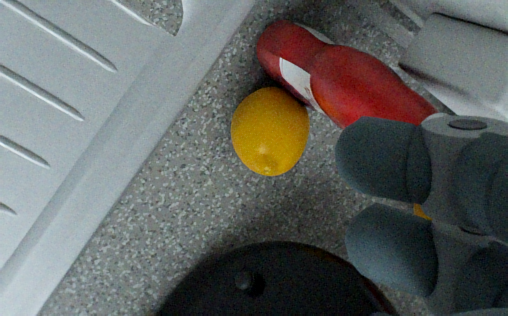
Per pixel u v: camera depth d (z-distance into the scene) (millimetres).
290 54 517
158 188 570
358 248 213
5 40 504
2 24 500
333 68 457
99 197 551
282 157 522
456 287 196
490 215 167
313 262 528
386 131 195
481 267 187
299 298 520
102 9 523
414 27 547
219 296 561
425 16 503
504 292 178
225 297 557
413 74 462
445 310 199
